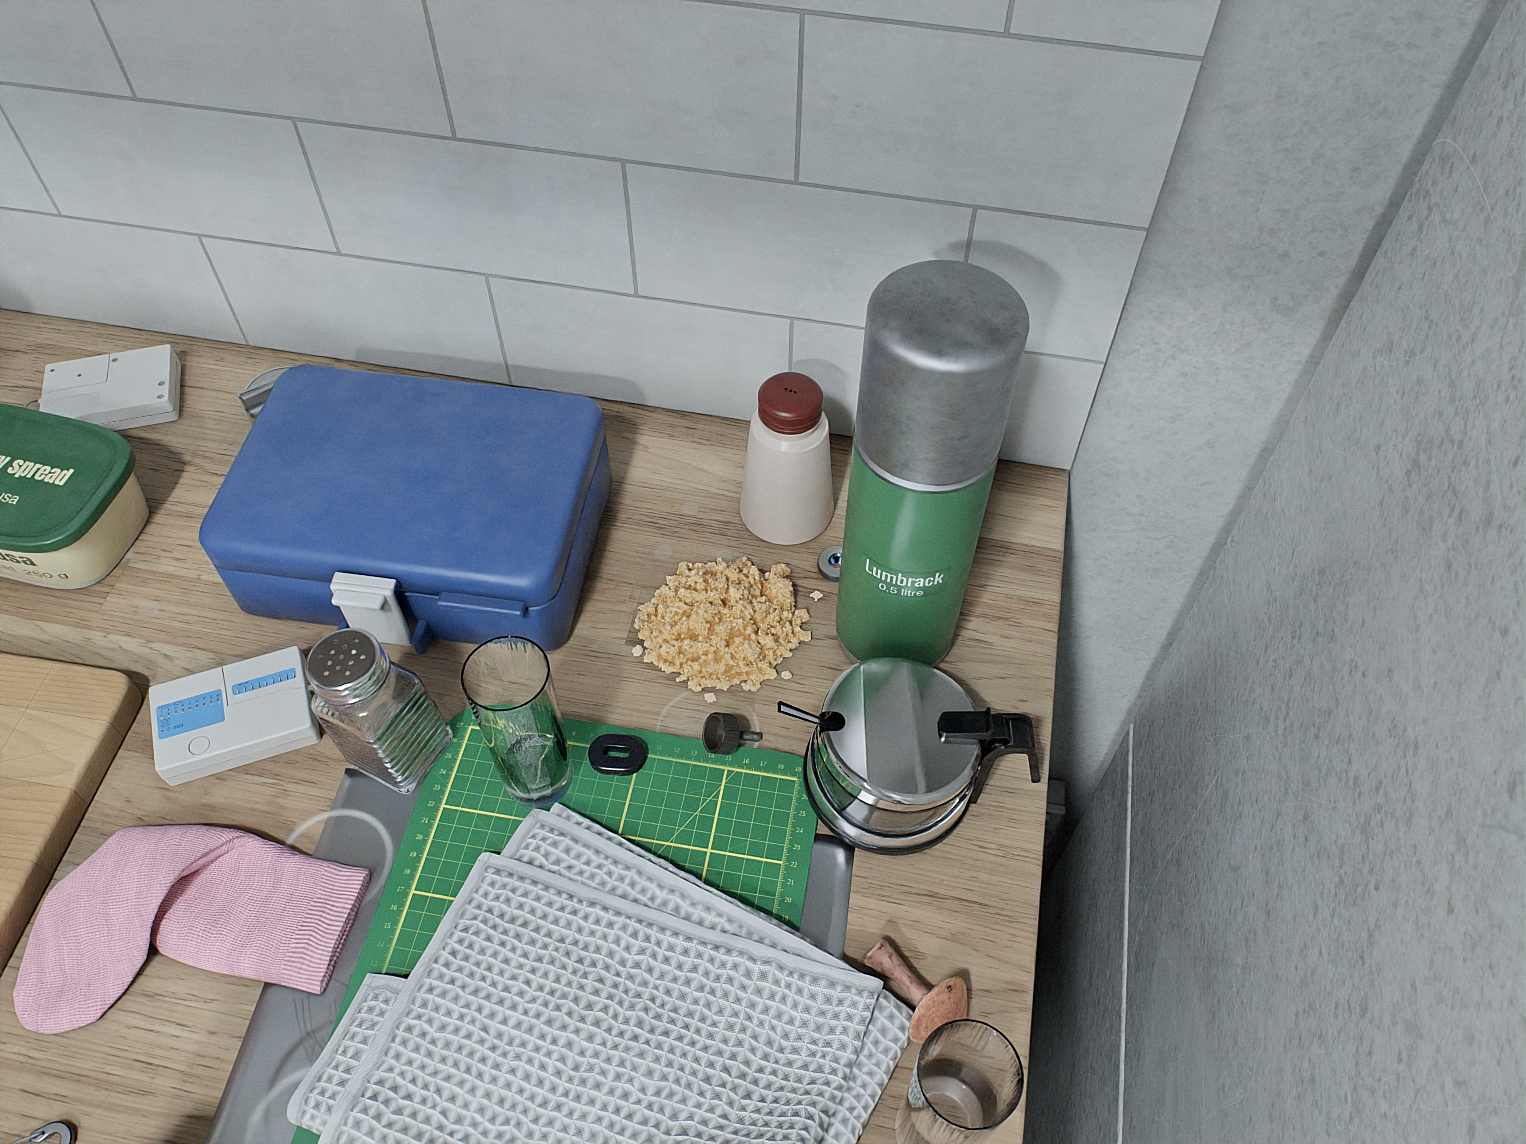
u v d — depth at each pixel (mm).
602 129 668
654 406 844
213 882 632
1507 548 409
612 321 786
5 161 774
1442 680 441
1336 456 593
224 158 737
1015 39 581
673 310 767
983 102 611
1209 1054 634
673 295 757
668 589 739
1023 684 718
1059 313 710
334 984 611
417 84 668
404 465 714
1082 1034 951
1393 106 580
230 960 608
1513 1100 351
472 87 662
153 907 605
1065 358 736
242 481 706
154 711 678
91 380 828
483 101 668
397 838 657
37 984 600
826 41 601
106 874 616
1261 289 679
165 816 663
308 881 633
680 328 779
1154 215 655
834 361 776
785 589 735
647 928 611
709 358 796
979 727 628
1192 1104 648
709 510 793
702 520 788
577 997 588
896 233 686
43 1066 585
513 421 736
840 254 706
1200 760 746
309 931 616
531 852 638
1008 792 677
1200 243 663
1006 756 690
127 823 660
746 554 772
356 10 638
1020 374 754
